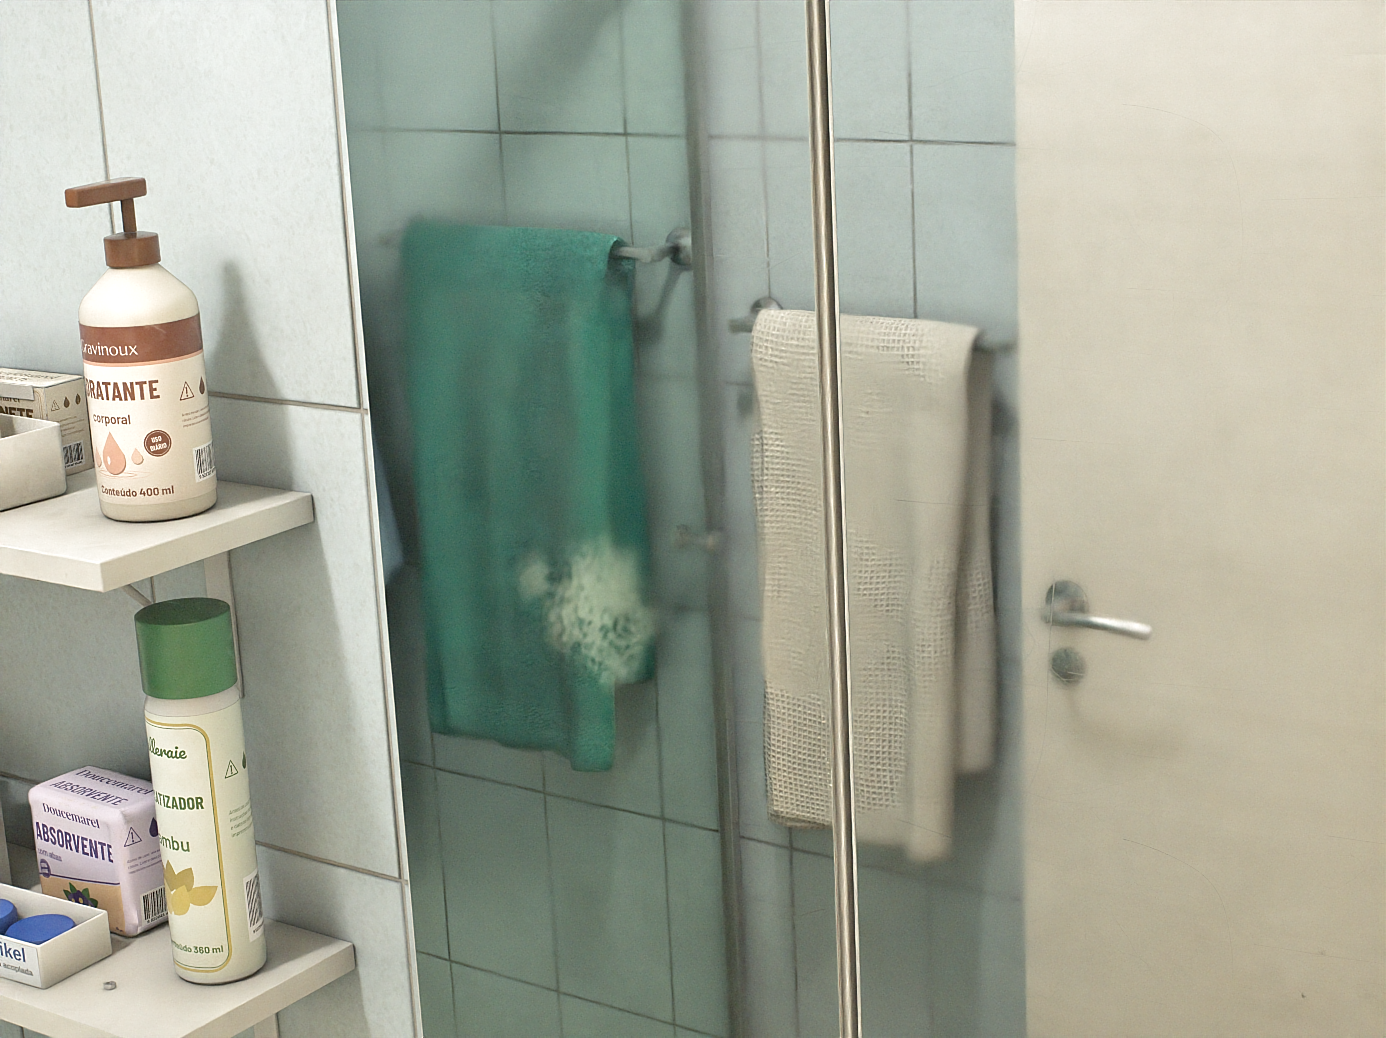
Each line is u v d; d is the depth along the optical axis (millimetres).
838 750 1080
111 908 1545
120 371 1370
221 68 1408
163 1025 1423
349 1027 1549
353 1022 1546
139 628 1422
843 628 1068
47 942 1475
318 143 1376
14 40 1509
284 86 1381
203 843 1446
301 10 1359
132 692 1596
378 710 1461
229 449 1483
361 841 1499
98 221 1503
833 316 1031
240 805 1457
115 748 1622
